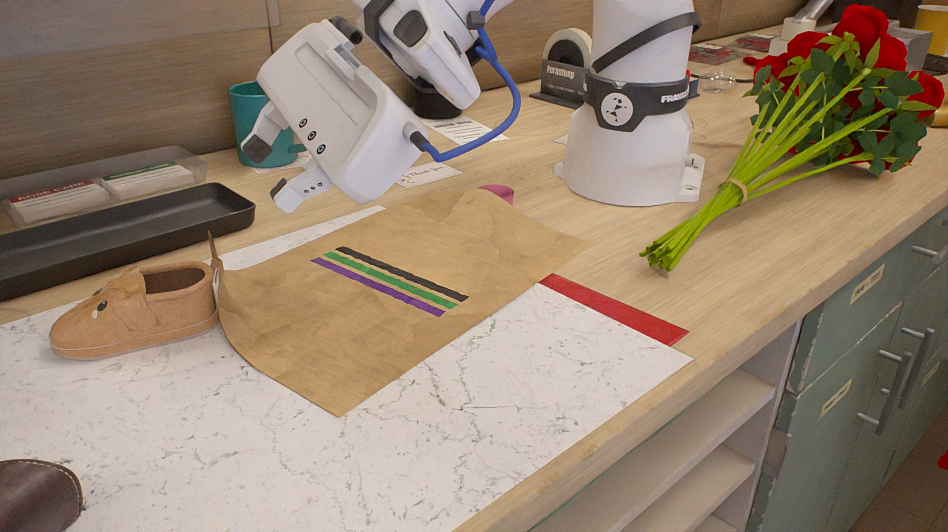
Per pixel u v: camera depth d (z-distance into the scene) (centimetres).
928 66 152.3
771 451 91.0
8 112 82.0
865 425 120.7
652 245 69.6
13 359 56.3
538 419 50.8
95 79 87.0
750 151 81.2
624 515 68.2
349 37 59.3
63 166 88.0
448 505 43.7
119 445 47.9
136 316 56.1
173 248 72.9
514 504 44.0
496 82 133.7
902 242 93.7
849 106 93.6
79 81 85.8
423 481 45.4
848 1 188.1
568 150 90.8
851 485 131.9
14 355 56.8
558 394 53.4
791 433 89.7
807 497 109.5
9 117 82.2
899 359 105.4
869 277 88.5
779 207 85.6
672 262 68.9
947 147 106.6
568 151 90.9
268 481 45.2
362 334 59.9
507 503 44.0
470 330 60.8
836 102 93.9
